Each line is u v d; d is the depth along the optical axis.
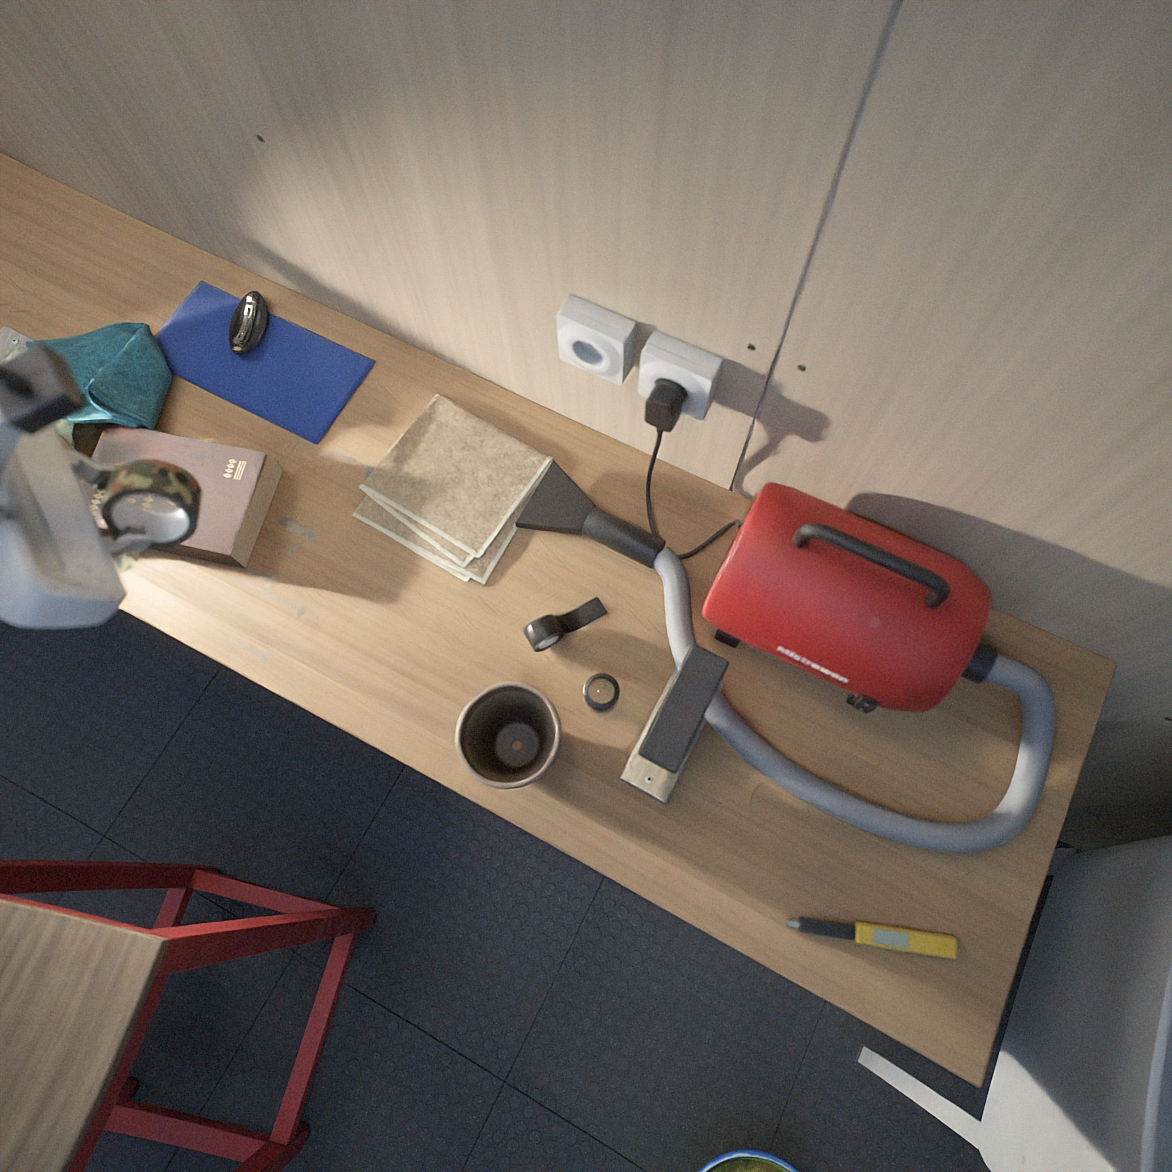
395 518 1.090
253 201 1.052
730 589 0.883
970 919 0.922
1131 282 0.577
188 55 0.866
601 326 0.878
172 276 1.229
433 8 0.660
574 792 0.974
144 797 1.870
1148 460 0.708
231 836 1.838
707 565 1.064
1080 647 1.020
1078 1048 1.037
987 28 0.488
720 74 0.587
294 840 1.832
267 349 1.182
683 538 1.077
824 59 0.543
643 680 1.017
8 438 0.560
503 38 0.651
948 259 0.629
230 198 1.074
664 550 1.035
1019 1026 1.187
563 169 0.740
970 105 0.526
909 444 0.840
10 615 0.606
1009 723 0.991
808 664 0.904
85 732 1.921
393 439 1.134
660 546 1.032
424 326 1.118
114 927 0.912
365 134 0.832
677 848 0.952
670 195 0.706
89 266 1.238
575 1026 1.702
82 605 0.621
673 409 0.876
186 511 0.705
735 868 0.944
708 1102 1.654
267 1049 1.701
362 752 1.892
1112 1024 0.995
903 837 0.926
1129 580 0.862
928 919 0.923
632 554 1.041
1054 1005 1.124
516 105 0.703
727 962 1.735
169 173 1.096
